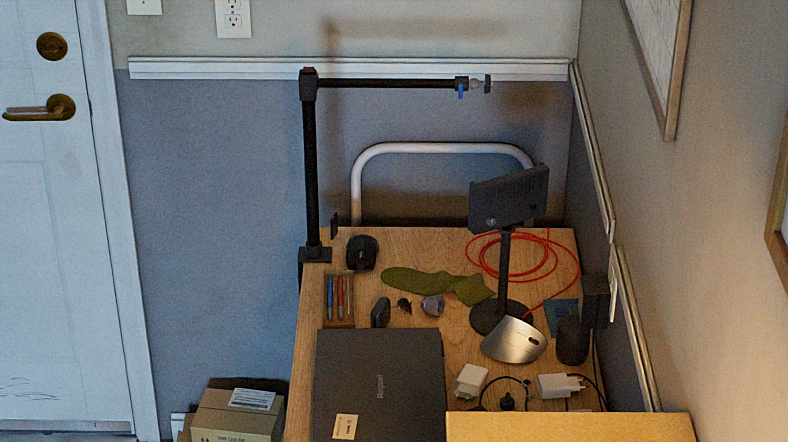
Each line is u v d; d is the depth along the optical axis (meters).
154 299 3.033
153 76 2.711
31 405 3.218
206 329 3.079
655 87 1.800
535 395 2.247
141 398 3.185
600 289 2.186
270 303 3.035
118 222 2.905
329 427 2.136
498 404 2.227
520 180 2.253
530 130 2.779
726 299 1.430
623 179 2.108
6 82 2.733
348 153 2.815
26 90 2.742
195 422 2.999
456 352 2.345
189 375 3.156
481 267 2.557
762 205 1.289
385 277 2.532
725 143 1.439
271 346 3.105
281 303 3.035
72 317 3.067
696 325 1.576
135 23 2.654
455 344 2.364
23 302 3.048
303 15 2.641
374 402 2.188
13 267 2.994
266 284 3.006
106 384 3.178
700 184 1.560
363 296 2.487
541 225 2.910
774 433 1.240
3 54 2.704
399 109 2.755
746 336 1.345
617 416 1.585
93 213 2.908
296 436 2.160
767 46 1.273
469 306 2.457
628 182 2.061
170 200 2.885
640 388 1.941
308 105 2.402
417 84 2.380
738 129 1.383
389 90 2.731
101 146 2.800
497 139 2.792
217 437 2.991
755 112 1.316
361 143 2.801
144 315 3.045
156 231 2.930
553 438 1.553
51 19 2.653
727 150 1.430
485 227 2.269
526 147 2.802
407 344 2.318
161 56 2.691
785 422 1.204
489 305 2.434
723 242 1.446
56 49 2.667
